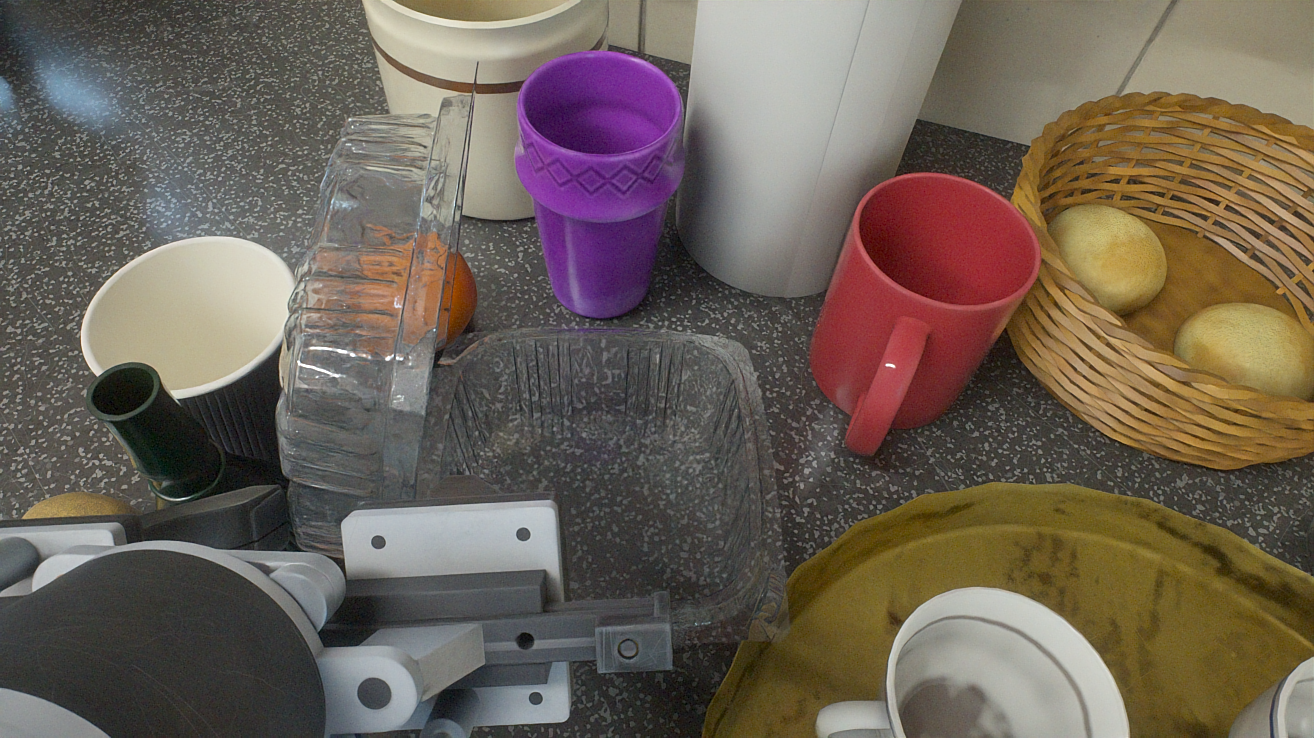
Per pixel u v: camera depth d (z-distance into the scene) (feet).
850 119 1.230
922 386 1.299
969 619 1.073
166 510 0.729
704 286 1.561
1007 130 1.839
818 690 1.157
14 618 0.392
